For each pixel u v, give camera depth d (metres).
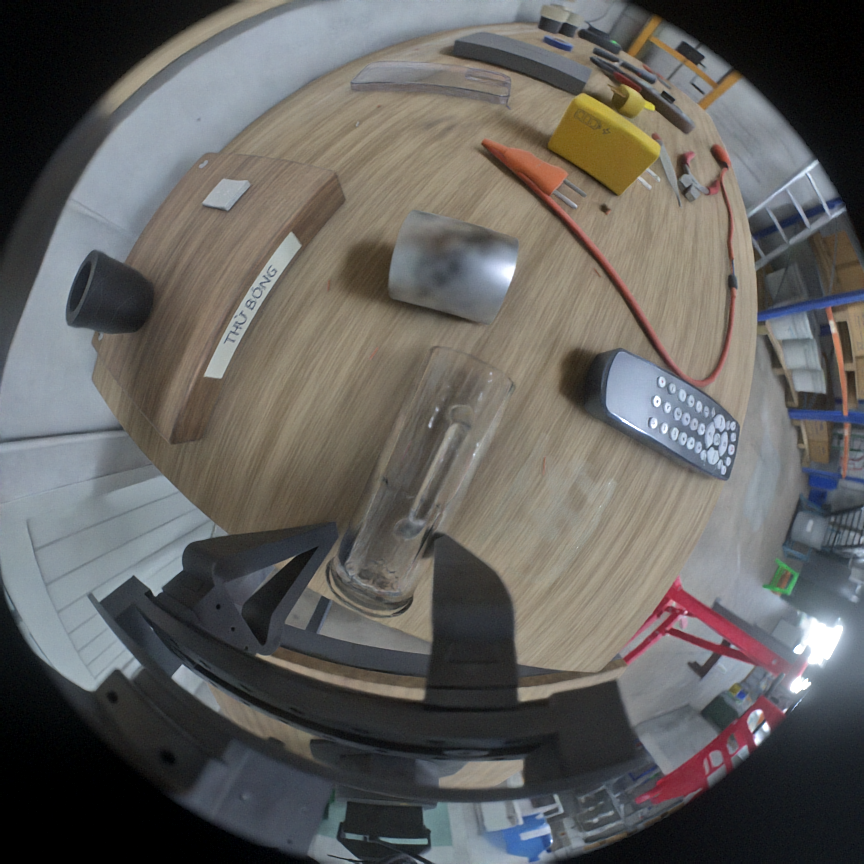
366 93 0.130
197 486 0.139
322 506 0.145
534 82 0.136
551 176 0.128
